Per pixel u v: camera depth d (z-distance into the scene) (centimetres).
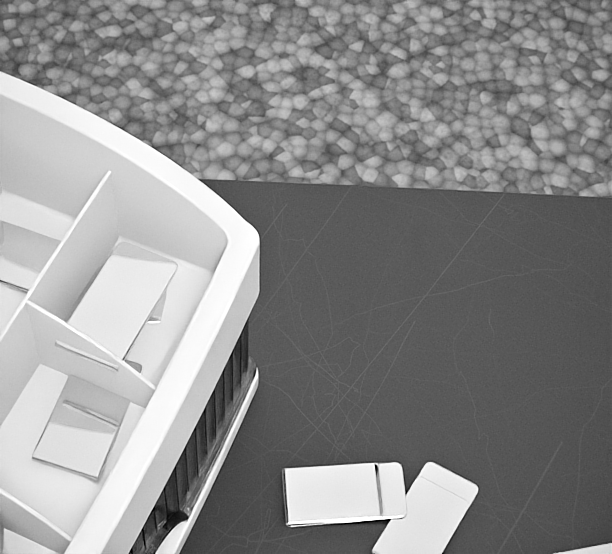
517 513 59.6
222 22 187.9
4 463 50.8
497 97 182.5
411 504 59.4
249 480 60.0
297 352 63.7
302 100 180.6
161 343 54.0
